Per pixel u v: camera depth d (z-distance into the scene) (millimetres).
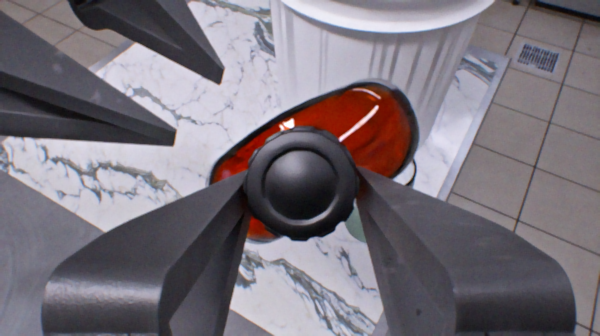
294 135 115
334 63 528
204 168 686
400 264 117
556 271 72
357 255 595
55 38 2358
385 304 115
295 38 540
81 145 715
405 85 546
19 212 637
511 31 2412
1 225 624
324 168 115
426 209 101
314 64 547
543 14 2510
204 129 738
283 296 559
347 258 592
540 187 1768
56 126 148
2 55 123
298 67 574
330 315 545
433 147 715
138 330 71
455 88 802
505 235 85
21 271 581
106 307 71
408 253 92
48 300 71
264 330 534
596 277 1533
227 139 724
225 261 118
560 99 2082
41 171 682
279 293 562
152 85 805
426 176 678
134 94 790
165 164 691
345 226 623
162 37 175
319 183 115
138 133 151
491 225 90
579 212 1696
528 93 2107
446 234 86
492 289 70
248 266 585
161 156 701
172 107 770
